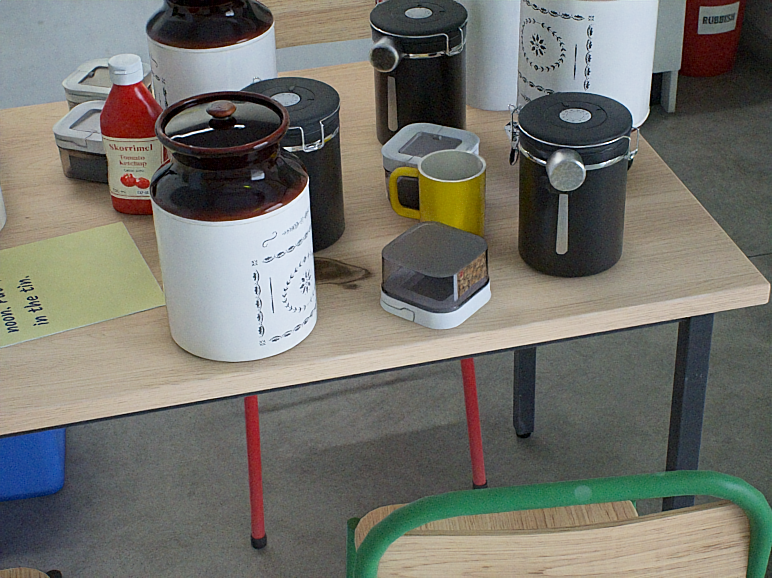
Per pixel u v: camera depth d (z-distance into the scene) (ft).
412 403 8.932
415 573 4.257
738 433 8.583
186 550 7.911
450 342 5.291
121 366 5.205
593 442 8.559
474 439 8.020
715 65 12.598
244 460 8.531
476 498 4.073
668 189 6.137
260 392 5.411
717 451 8.452
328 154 5.620
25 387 5.120
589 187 5.364
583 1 5.612
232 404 8.986
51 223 6.077
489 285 5.471
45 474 8.232
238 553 7.877
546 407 8.853
